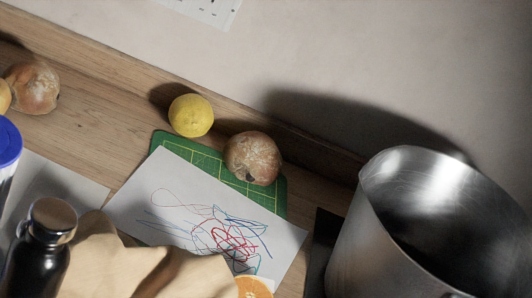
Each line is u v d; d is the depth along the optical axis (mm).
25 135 1387
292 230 1448
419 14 1410
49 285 1050
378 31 1441
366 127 1548
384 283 1221
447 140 1533
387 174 1389
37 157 1359
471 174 1407
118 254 1172
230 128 1574
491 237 1407
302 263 1404
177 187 1423
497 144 1519
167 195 1400
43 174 1336
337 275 1320
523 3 1365
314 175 1589
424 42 1437
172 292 1183
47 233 1001
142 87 1557
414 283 1185
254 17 1466
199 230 1372
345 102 1527
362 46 1461
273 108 1559
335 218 1513
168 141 1502
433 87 1480
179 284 1187
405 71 1473
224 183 1475
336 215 1520
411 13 1412
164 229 1346
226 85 1549
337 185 1592
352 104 1527
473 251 1431
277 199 1495
